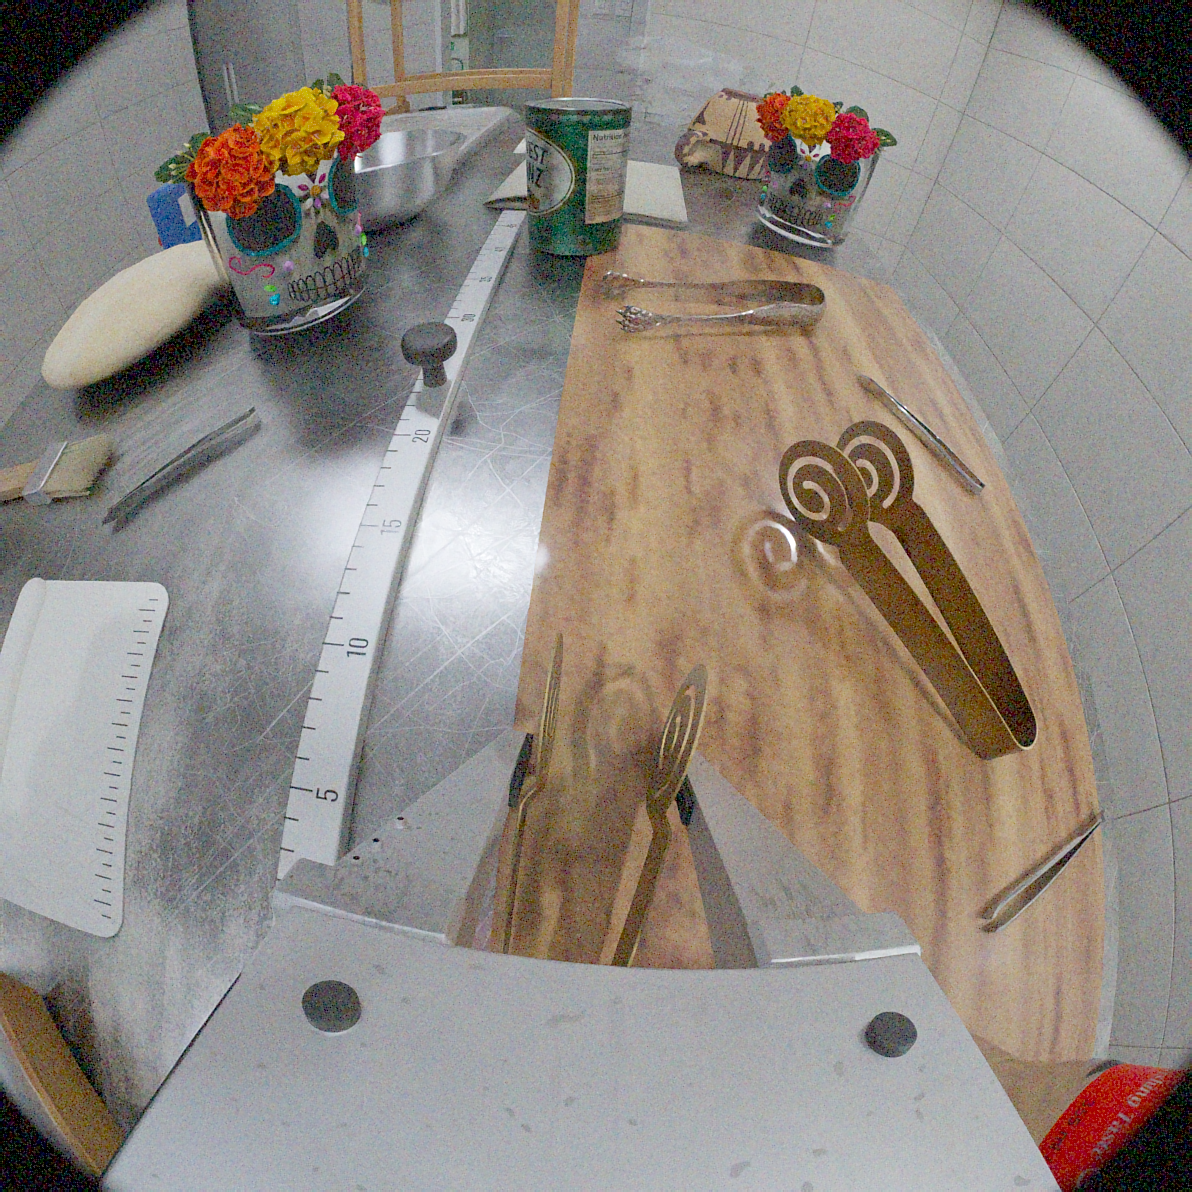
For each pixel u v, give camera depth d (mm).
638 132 578
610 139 236
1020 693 157
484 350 251
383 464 199
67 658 145
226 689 158
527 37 2015
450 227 335
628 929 123
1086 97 334
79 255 827
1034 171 620
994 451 263
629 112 227
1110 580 657
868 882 144
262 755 150
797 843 150
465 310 257
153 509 192
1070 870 143
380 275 292
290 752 152
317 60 1267
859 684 178
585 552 194
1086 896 137
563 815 150
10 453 208
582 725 164
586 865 144
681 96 974
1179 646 482
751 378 256
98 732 138
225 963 116
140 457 207
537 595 184
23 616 140
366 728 158
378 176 266
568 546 195
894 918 67
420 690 166
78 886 110
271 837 138
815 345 283
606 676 172
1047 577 218
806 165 304
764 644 182
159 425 218
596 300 281
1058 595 213
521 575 189
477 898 83
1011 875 144
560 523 199
